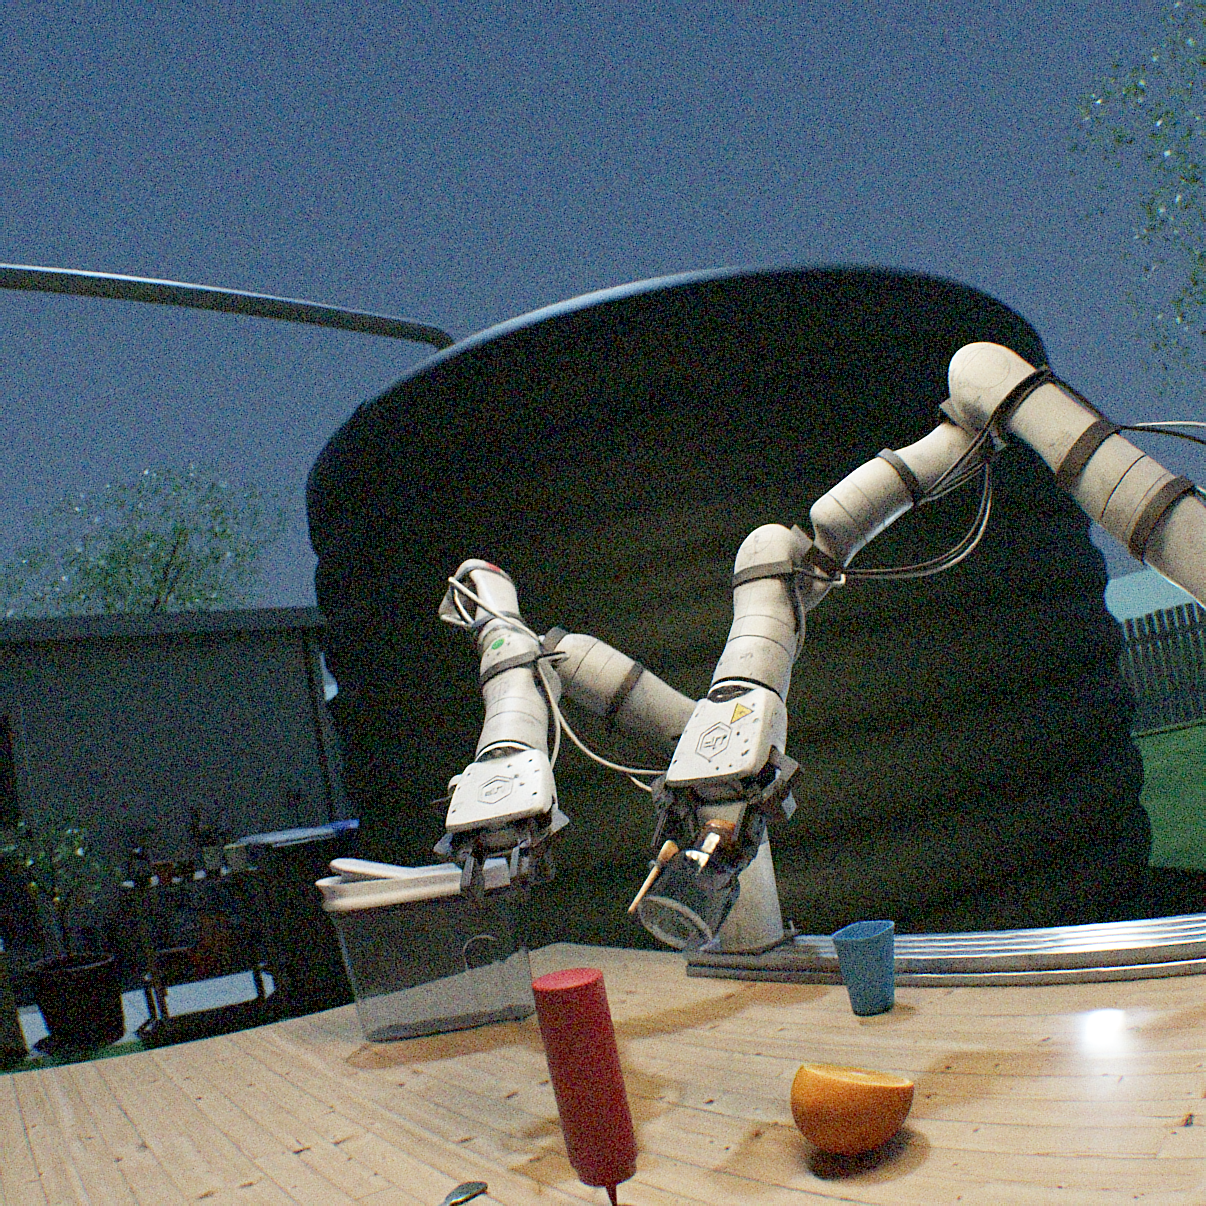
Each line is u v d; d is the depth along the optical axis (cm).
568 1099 57.5
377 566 285.7
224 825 622.2
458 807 84.4
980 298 266.7
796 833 219.1
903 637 230.7
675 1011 108.5
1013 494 248.6
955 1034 78.4
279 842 435.4
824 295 242.0
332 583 312.6
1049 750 233.8
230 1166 69.9
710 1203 56.5
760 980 114.7
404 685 269.7
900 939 106.0
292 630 711.1
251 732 667.3
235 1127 80.5
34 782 540.5
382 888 113.7
